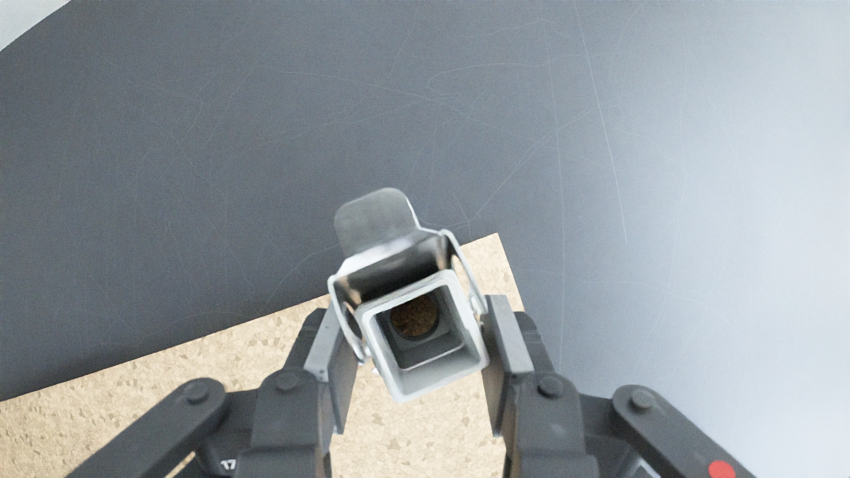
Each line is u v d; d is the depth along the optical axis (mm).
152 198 146
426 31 159
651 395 65
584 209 157
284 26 156
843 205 170
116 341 140
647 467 149
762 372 156
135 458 50
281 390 70
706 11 172
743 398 155
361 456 139
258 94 153
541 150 158
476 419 143
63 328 138
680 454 53
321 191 151
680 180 161
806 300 162
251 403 73
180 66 152
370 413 141
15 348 135
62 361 137
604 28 165
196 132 150
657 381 153
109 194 145
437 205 153
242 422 68
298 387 72
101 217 144
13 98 145
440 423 142
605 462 66
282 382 71
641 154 161
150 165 147
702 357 155
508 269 148
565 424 63
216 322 144
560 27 163
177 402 65
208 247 146
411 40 158
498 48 160
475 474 141
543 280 153
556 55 162
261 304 146
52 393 131
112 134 147
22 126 144
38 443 128
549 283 153
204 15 154
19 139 144
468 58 159
